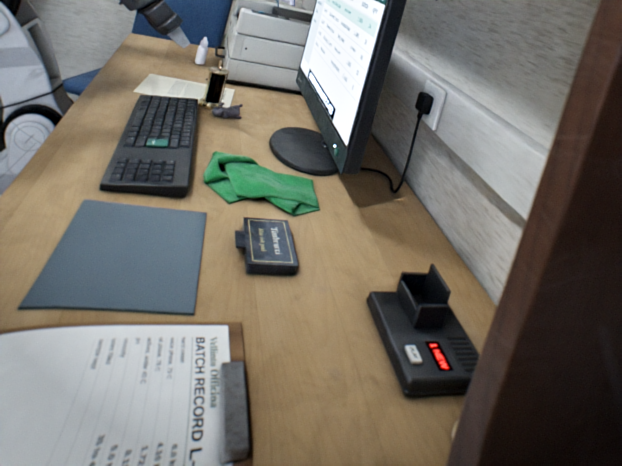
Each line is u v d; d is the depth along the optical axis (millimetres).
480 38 964
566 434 285
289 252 715
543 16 805
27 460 412
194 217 761
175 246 683
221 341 543
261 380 513
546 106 756
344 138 877
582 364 278
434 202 1004
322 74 1111
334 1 1144
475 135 847
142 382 473
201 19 2253
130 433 432
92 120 999
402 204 992
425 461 478
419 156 1101
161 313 565
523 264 268
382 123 1333
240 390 480
